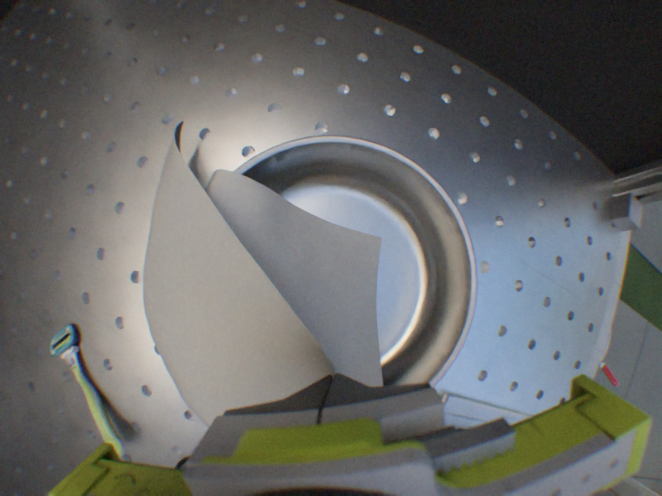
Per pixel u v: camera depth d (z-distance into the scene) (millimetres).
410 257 275
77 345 245
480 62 306
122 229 262
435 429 81
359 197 275
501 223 303
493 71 308
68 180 259
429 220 254
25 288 242
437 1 249
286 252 223
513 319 290
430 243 266
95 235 258
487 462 61
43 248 249
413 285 273
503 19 229
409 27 306
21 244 245
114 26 279
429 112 301
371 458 52
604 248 313
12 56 260
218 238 177
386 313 268
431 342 242
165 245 196
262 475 51
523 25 222
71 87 267
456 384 279
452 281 240
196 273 185
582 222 311
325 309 228
